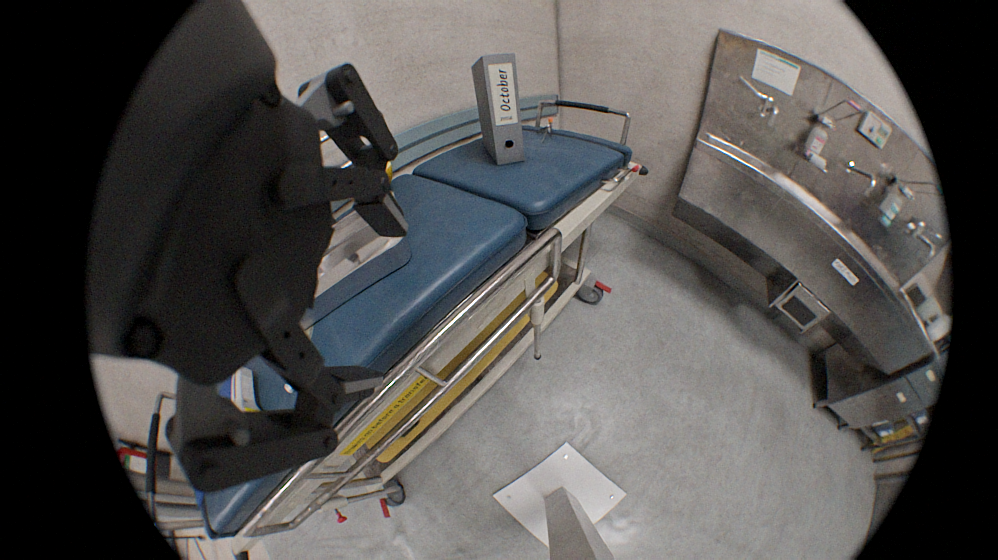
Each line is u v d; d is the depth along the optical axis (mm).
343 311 292
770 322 875
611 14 459
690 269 1239
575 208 536
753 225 488
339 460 217
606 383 899
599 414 817
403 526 483
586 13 516
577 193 486
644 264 1294
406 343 303
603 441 737
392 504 485
